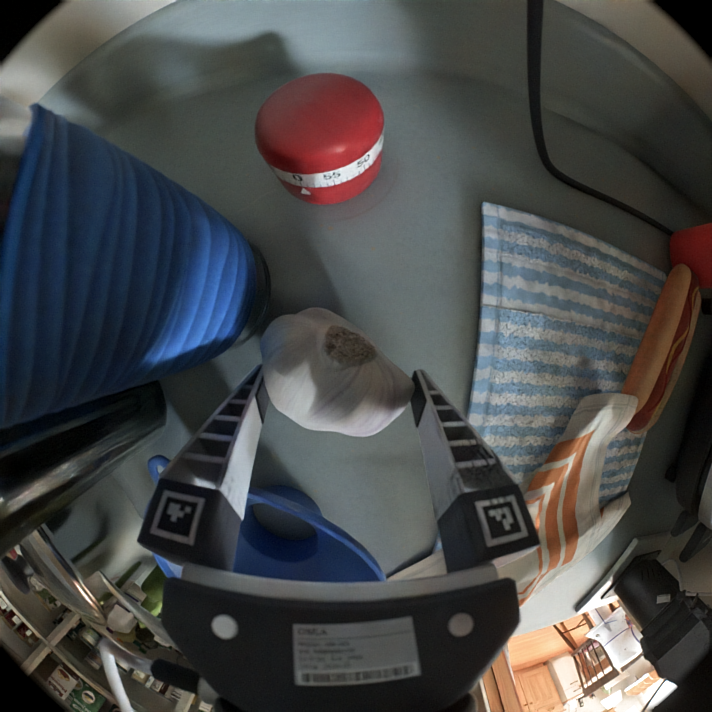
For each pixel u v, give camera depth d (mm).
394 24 87
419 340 148
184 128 136
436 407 103
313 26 90
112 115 124
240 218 145
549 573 166
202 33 76
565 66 78
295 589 51
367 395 100
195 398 160
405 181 137
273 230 145
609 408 125
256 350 154
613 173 123
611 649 350
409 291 145
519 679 1203
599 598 164
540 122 84
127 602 99
